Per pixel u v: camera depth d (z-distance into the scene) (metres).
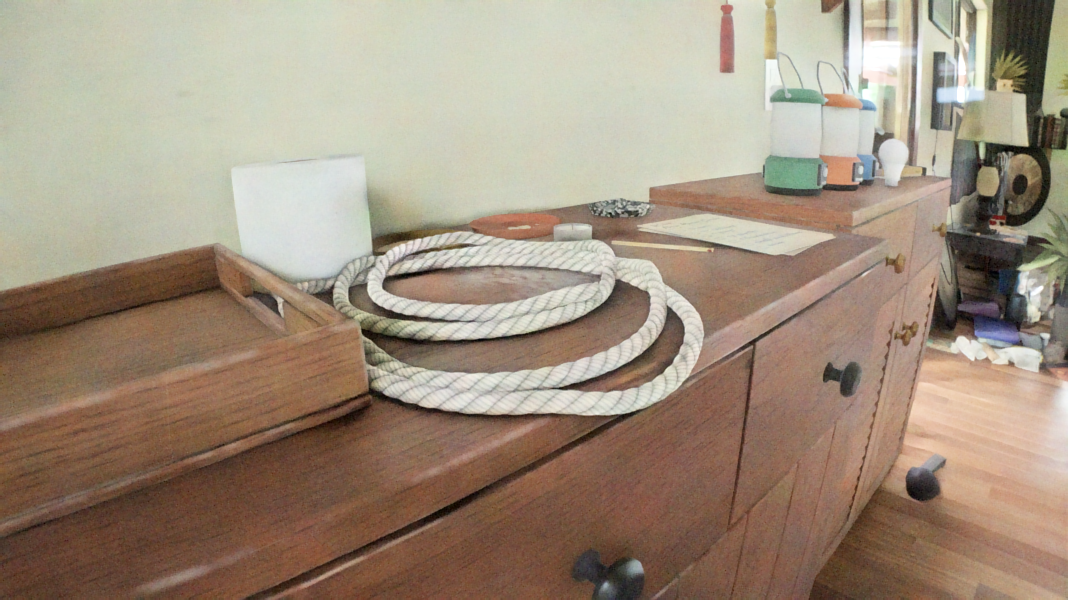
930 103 2.264
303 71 0.513
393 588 0.199
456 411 0.244
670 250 0.522
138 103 0.416
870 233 0.738
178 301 0.390
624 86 0.823
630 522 0.304
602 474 0.274
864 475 1.104
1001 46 3.811
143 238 0.445
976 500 1.271
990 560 1.059
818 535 0.638
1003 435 1.544
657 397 0.260
